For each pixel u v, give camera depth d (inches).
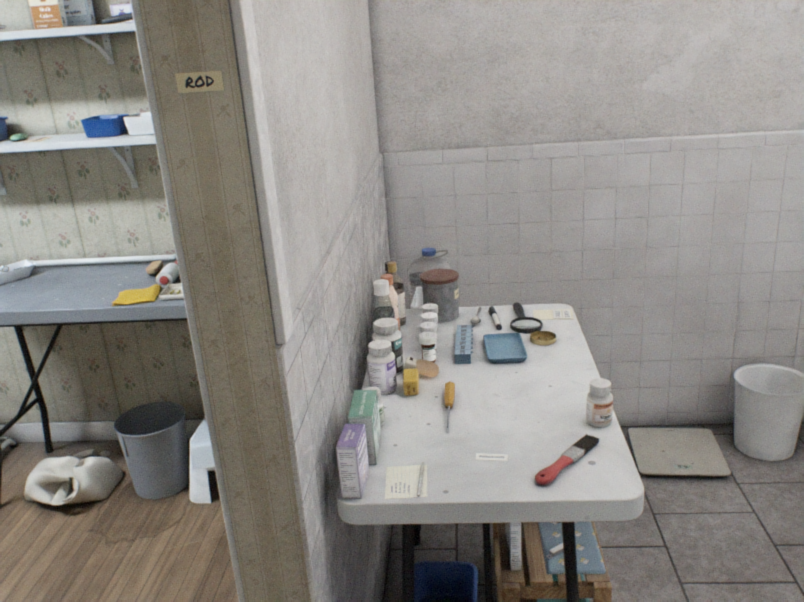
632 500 50.05
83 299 93.06
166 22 36.56
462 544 90.90
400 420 61.66
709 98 96.41
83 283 99.14
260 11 42.08
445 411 62.57
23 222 107.94
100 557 93.02
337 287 61.65
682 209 101.36
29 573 91.08
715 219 101.58
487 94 97.95
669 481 100.04
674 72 95.55
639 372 110.44
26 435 120.46
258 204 39.73
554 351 72.04
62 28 88.03
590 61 95.71
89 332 113.63
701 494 96.99
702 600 79.94
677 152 98.73
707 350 108.43
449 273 80.81
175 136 38.54
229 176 39.12
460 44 95.95
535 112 98.39
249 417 44.25
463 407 63.00
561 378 66.73
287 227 46.53
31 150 95.56
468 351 70.87
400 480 53.66
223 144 38.54
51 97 101.25
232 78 37.32
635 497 50.13
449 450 56.95
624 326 107.91
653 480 100.49
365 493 52.50
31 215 107.48
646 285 105.50
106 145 94.71
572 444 56.61
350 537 63.26
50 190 105.96
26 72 100.26
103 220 107.07
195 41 36.80
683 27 93.60
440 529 93.80
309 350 49.78
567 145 99.27
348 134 73.54
